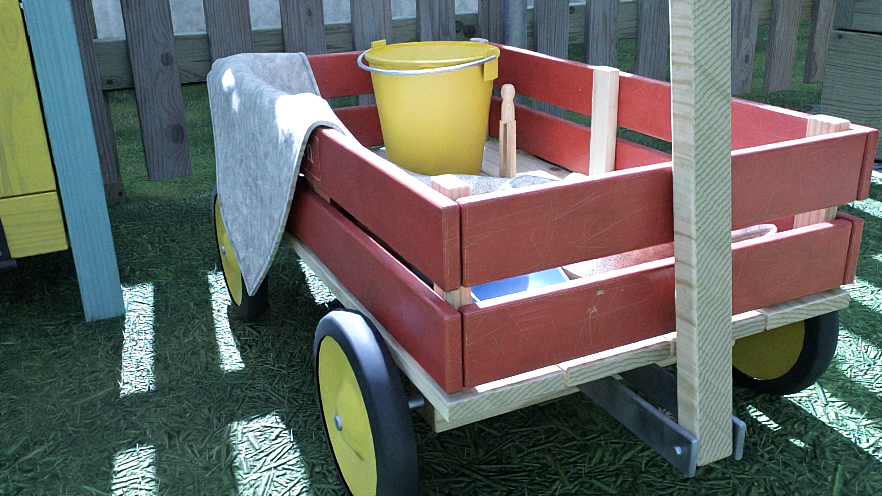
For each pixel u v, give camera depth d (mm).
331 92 1064
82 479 705
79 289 1080
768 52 1867
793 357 749
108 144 1317
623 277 557
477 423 769
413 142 947
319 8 1392
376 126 1105
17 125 893
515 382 550
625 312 568
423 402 650
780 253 616
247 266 876
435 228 494
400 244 551
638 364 589
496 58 933
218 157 948
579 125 959
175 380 857
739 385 820
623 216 540
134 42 1286
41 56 881
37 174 917
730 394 573
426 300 530
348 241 653
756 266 609
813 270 638
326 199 768
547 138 1015
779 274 623
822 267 642
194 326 972
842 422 753
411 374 577
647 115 839
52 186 928
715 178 532
